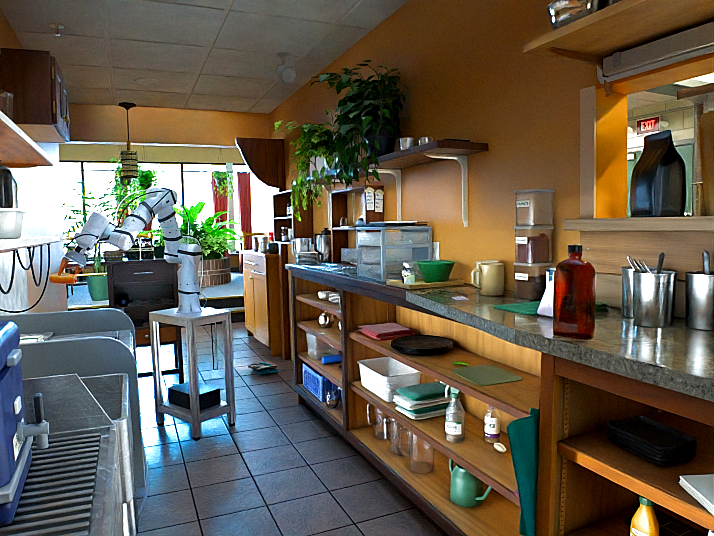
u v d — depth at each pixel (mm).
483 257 2166
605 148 1619
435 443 1996
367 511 2258
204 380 4278
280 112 4829
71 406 1051
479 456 1855
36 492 806
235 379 4295
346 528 2129
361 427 2843
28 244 1358
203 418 3082
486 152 2109
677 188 1384
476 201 2189
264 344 5508
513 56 1925
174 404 3252
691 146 5051
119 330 2048
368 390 2642
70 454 960
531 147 1871
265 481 2546
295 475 2607
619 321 1343
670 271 1295
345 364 2770
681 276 1358
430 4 2419
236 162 10816
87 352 1475
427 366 2051
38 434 813
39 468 894
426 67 2486
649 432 1162
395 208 2855
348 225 3453
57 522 725
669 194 1384
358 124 2554
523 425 1258
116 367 1510
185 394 3168
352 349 2788
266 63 3575
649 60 1357
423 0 2473
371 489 2452
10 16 2575
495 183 2069
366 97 2629
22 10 2514
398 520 2181
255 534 2093
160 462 2761
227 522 2182
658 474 1033
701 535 1212
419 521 2169
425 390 2266
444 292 1994
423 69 2512
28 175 3127
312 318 3667
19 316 1905
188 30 2914
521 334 1257
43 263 3533
